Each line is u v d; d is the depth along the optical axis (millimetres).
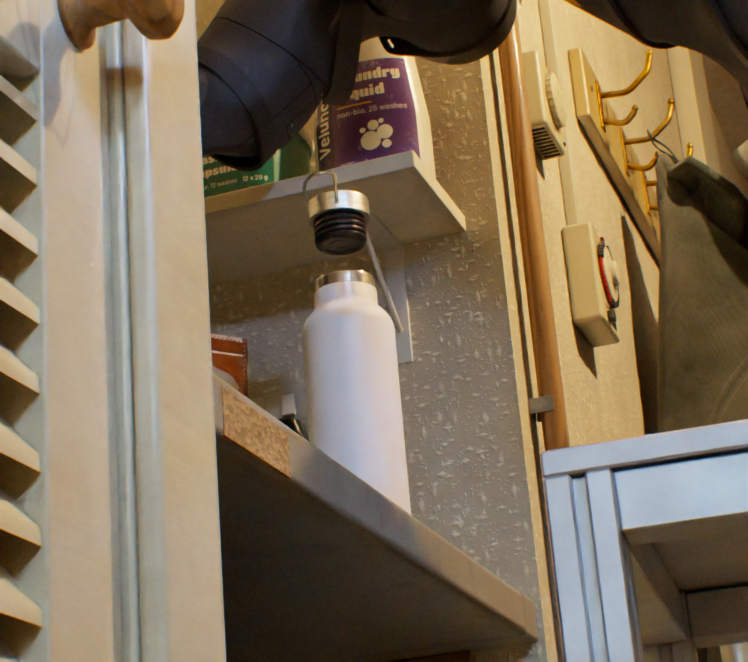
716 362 2143
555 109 1834
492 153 1666
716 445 1019
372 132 1580
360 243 1448
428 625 1394
